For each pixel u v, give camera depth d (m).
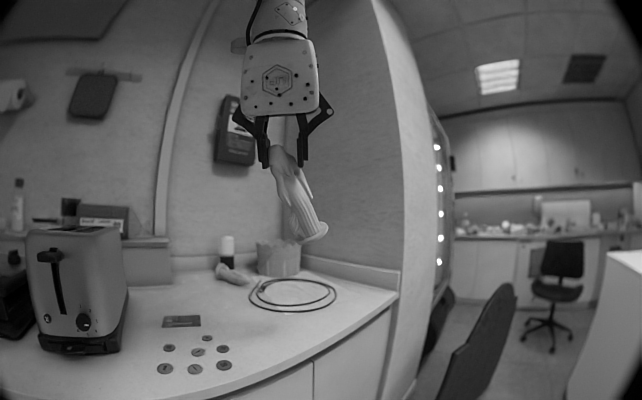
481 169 2.048
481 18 0.728
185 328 0.304
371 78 0.655
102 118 0.442
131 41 0.456
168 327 0.289
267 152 0.266
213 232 0.776
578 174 0.970
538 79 0.980
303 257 0.859
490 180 1.957
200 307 0.408
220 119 0.743
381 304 0.471
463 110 2.106
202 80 0.726
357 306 0.468
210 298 0.471
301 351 0.285
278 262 0.713
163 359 0.198
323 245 0.801
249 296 0.506
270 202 0.979
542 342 0.691
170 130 0.630
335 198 0.768
